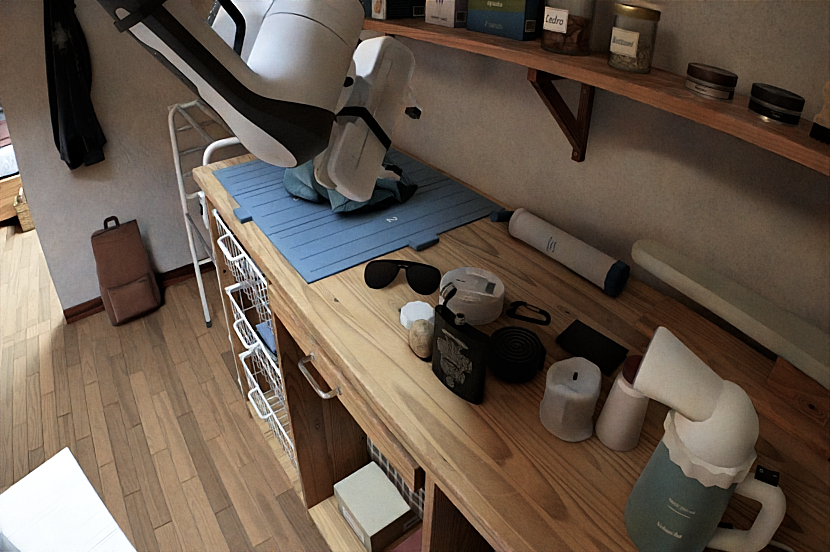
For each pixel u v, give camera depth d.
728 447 0.383
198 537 1.366
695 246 0.804
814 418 0.594
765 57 0.613
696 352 0.722
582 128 0.910
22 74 1.619
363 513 1.277
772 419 0.617
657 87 0.617
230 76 0.367
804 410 0.606
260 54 0.413
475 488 0.551
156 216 2.262
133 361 1.971
